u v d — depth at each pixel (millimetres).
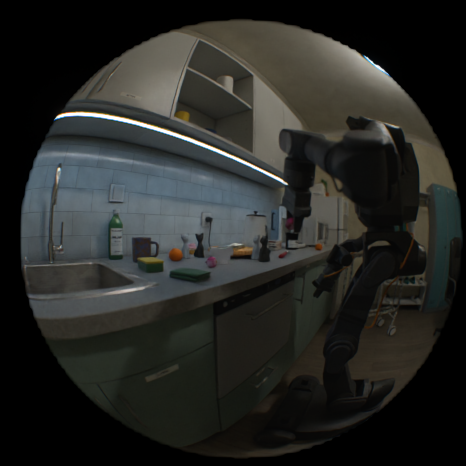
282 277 931
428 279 1918
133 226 938
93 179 727
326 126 2792
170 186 1109
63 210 611
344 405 575
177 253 859
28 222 411
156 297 395
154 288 455
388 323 1901
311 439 513
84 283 623
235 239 1629
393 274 572
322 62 1250
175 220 1157
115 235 778
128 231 916
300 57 1260
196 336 516
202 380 530
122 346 334
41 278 431
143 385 357
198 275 546
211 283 540
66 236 635
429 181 2002
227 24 730
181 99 1003
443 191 1539
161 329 424
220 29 837
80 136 605
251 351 751
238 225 1651
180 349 468
